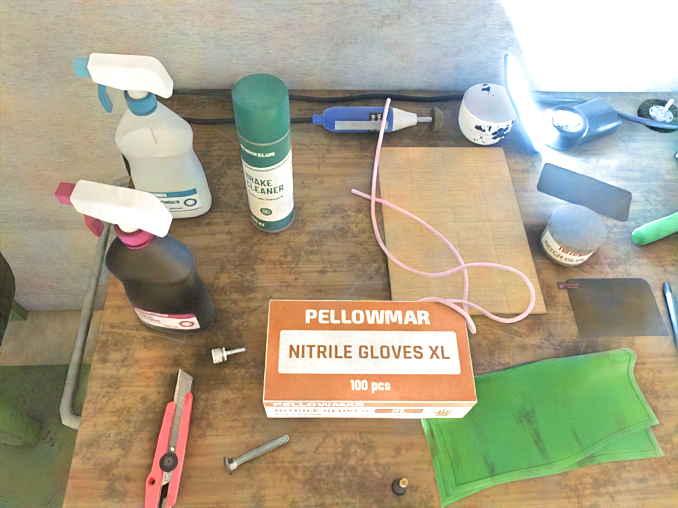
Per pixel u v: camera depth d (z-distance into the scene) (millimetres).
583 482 611
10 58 848
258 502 585
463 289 729
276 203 711
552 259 762
